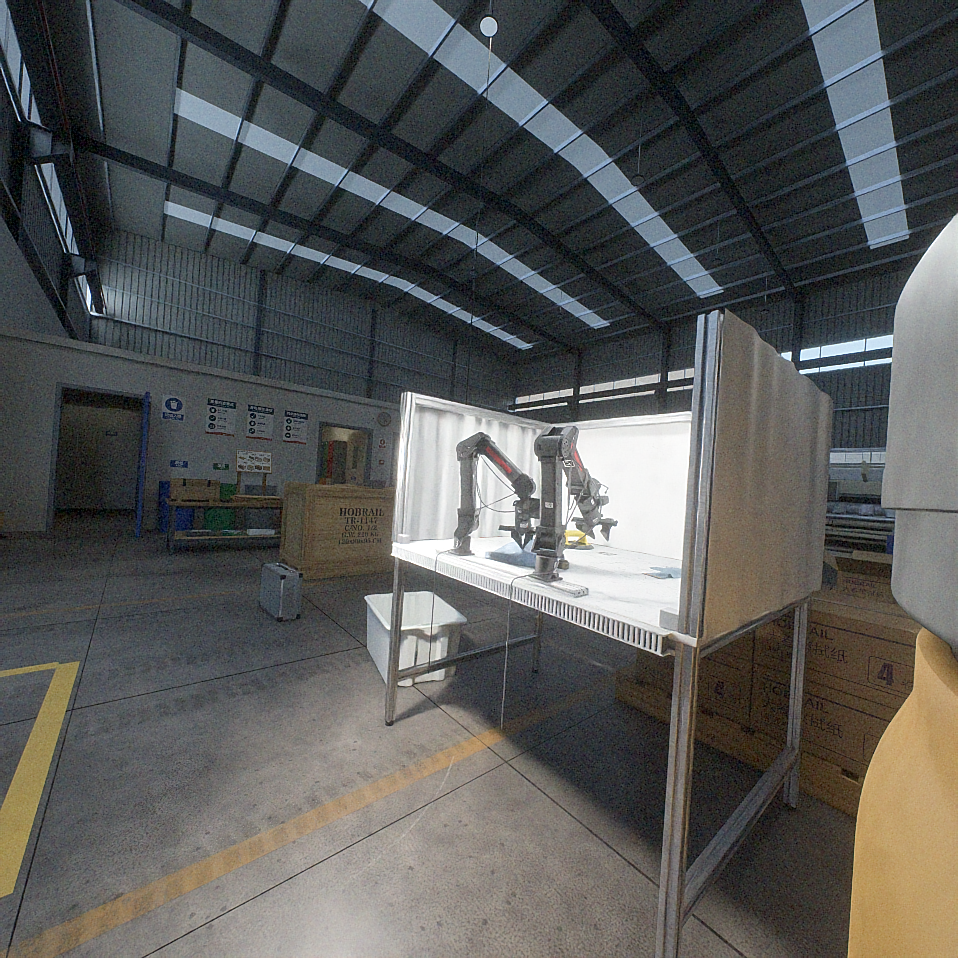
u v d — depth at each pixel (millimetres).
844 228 14152
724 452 820
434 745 1639
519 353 29614
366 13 8650
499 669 2355
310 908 994
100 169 13515
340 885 1055
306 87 10230
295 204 15283
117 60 9834
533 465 2346
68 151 7616
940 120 10460
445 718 1831
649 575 1390
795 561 1179
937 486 165
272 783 1383
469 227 16699
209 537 4955
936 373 172
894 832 203
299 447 7828
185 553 4862
